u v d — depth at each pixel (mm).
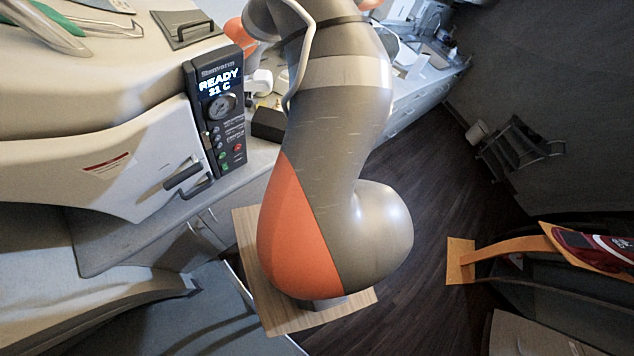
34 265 379
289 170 235
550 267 1625
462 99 2605
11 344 331
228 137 503
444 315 1403
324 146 221
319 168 222
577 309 1384
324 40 201
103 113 251
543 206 2189
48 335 377
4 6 215
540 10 1608
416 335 1282
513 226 2153
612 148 1716
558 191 2029
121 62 260
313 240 225
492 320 1356
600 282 1447
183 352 926
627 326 1289
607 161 1760
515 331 1237
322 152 221
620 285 1413
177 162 428
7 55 222
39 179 242
